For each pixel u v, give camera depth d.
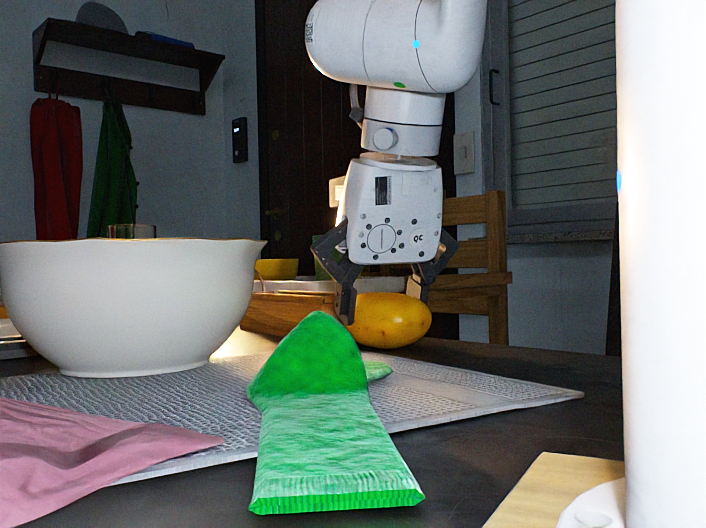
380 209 0.621
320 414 0.347
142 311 0.477
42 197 2.427
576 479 0.219
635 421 0.139
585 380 0.483
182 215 2.844
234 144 2.858
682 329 0.122
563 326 1.698
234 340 0.780
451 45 0.479
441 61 0.487
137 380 0.500
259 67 2.744
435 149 0.616
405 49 0.494
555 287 1.713
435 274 0.689
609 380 0.481
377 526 0.227
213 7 2.955
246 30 2.820
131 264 0.469
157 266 0.476
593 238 1.593
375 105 0.599
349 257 0.634
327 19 0.518
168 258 0.478
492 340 1.356
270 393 0.401
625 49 0.141
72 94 2.532
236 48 2.885
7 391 0.468
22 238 2.428
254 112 2.787
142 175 2.729
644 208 0.132
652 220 0.130
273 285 1.046
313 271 2.498
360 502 0.236
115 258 0.465
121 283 0.469
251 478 0.280
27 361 0.646
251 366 0.556
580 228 1.668
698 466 0.119
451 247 0.689
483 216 1.376
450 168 1.970
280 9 2.627
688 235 0.120
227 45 2.942
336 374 0.411
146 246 0.467
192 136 2.880
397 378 0.492
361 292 1.037
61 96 2.524
